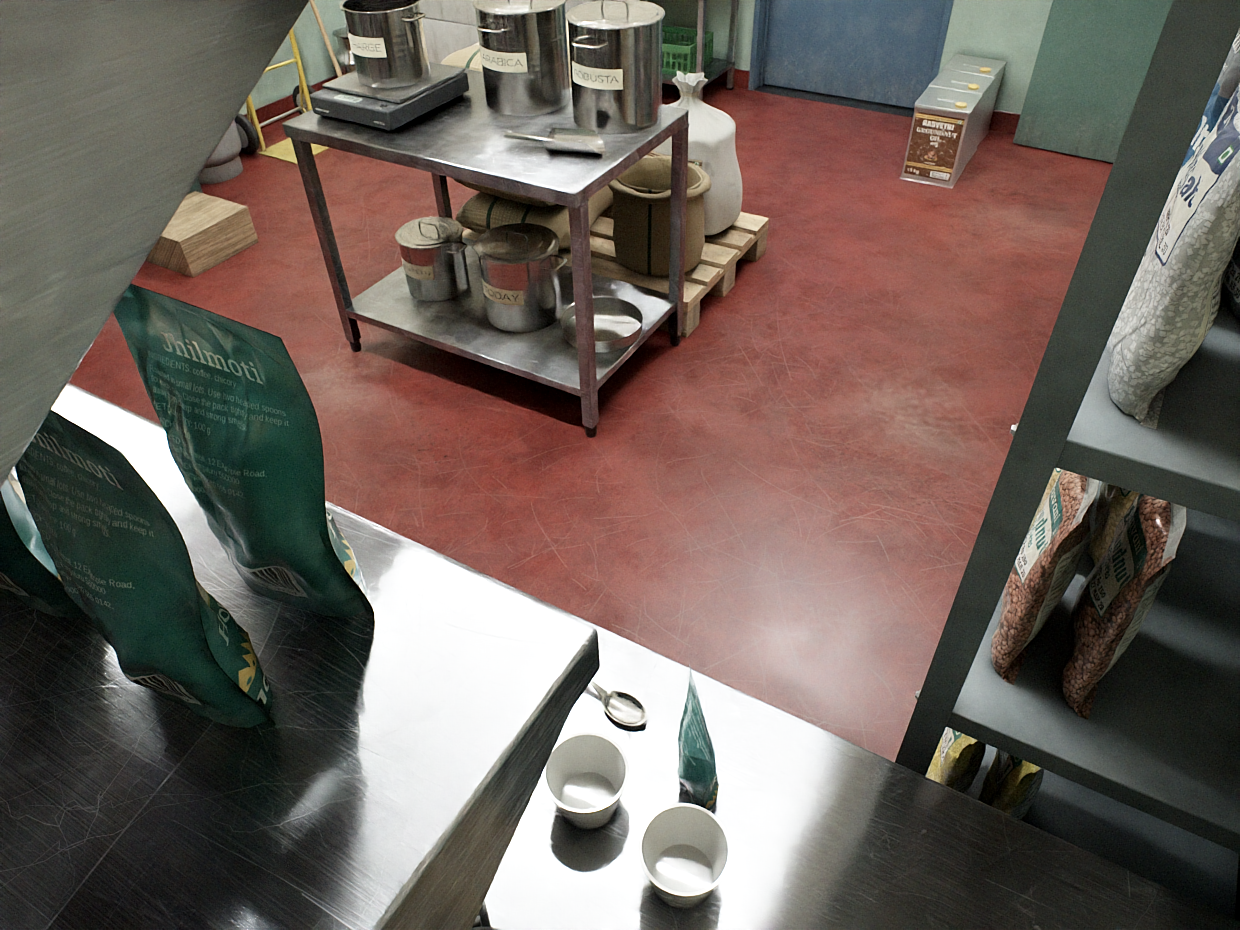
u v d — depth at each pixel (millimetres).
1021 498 724
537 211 3161
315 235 3705
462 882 353
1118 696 938
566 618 383
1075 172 3981
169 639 301
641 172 3074
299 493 333
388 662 368
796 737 956
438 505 2470
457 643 375
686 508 2437
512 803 373
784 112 4609
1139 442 671
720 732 963
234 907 296
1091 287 596
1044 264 3378
